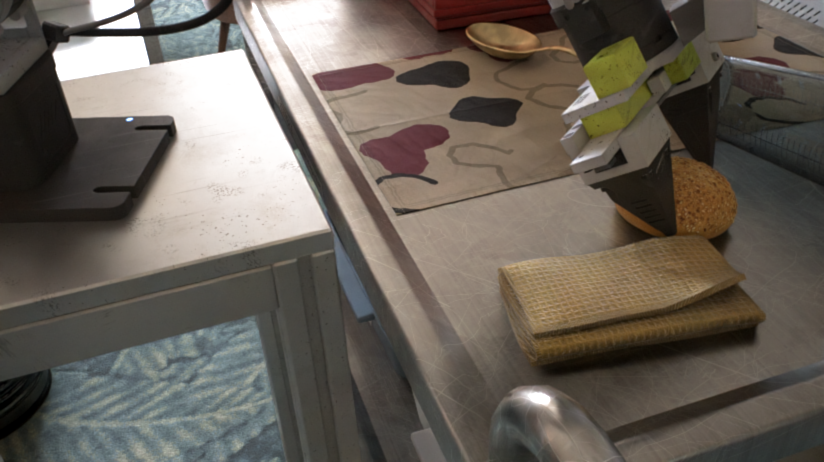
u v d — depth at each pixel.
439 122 0.633
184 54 3.233
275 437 1.541
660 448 0.347
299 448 0.992
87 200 0.492
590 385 0.392
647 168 0.415
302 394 0.538
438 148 0.598
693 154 0.526
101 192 0.508
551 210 0.523
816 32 0.733
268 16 0.862
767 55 0.712
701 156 0.524
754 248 0.478
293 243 0.467
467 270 0.473
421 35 0.796
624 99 0.413
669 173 0.449
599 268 0.438
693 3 0.434
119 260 0.454
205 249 0.459
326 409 0.565
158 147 0.549
